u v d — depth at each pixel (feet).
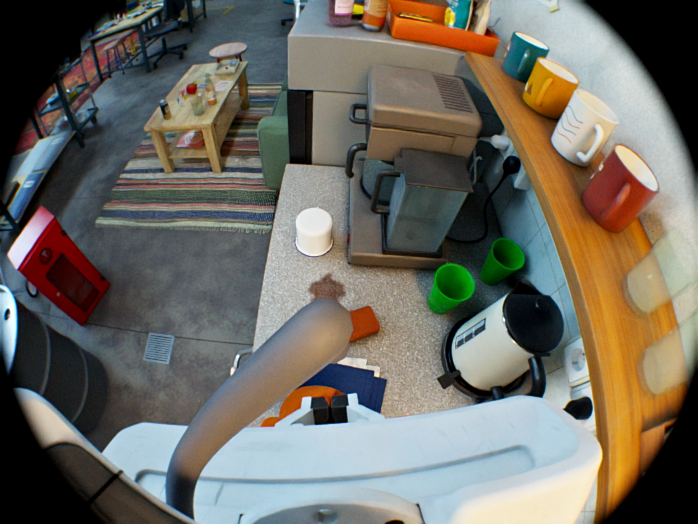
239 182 6.767
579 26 1.416
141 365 4.624
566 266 1.068
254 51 10.476
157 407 4.326
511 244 2.333
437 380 2.089
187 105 6.002
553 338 1.514
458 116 1.788
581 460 0.243
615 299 0.969
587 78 1.519
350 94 2.435
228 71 6.723
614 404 0.765
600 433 0.754
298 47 2.068
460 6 1.939
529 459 0.314
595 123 1.130
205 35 11.603
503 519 0.221
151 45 11.310
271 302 2.273
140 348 4.765
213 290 5.458
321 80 2.321
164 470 0.316
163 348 4.826
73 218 5.957
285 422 0.494
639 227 1.204
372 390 2.004
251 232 6.146
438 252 2.408
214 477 0.318
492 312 1.718
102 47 12.131
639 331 0.907
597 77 1.418
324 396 0.590
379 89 1.848
